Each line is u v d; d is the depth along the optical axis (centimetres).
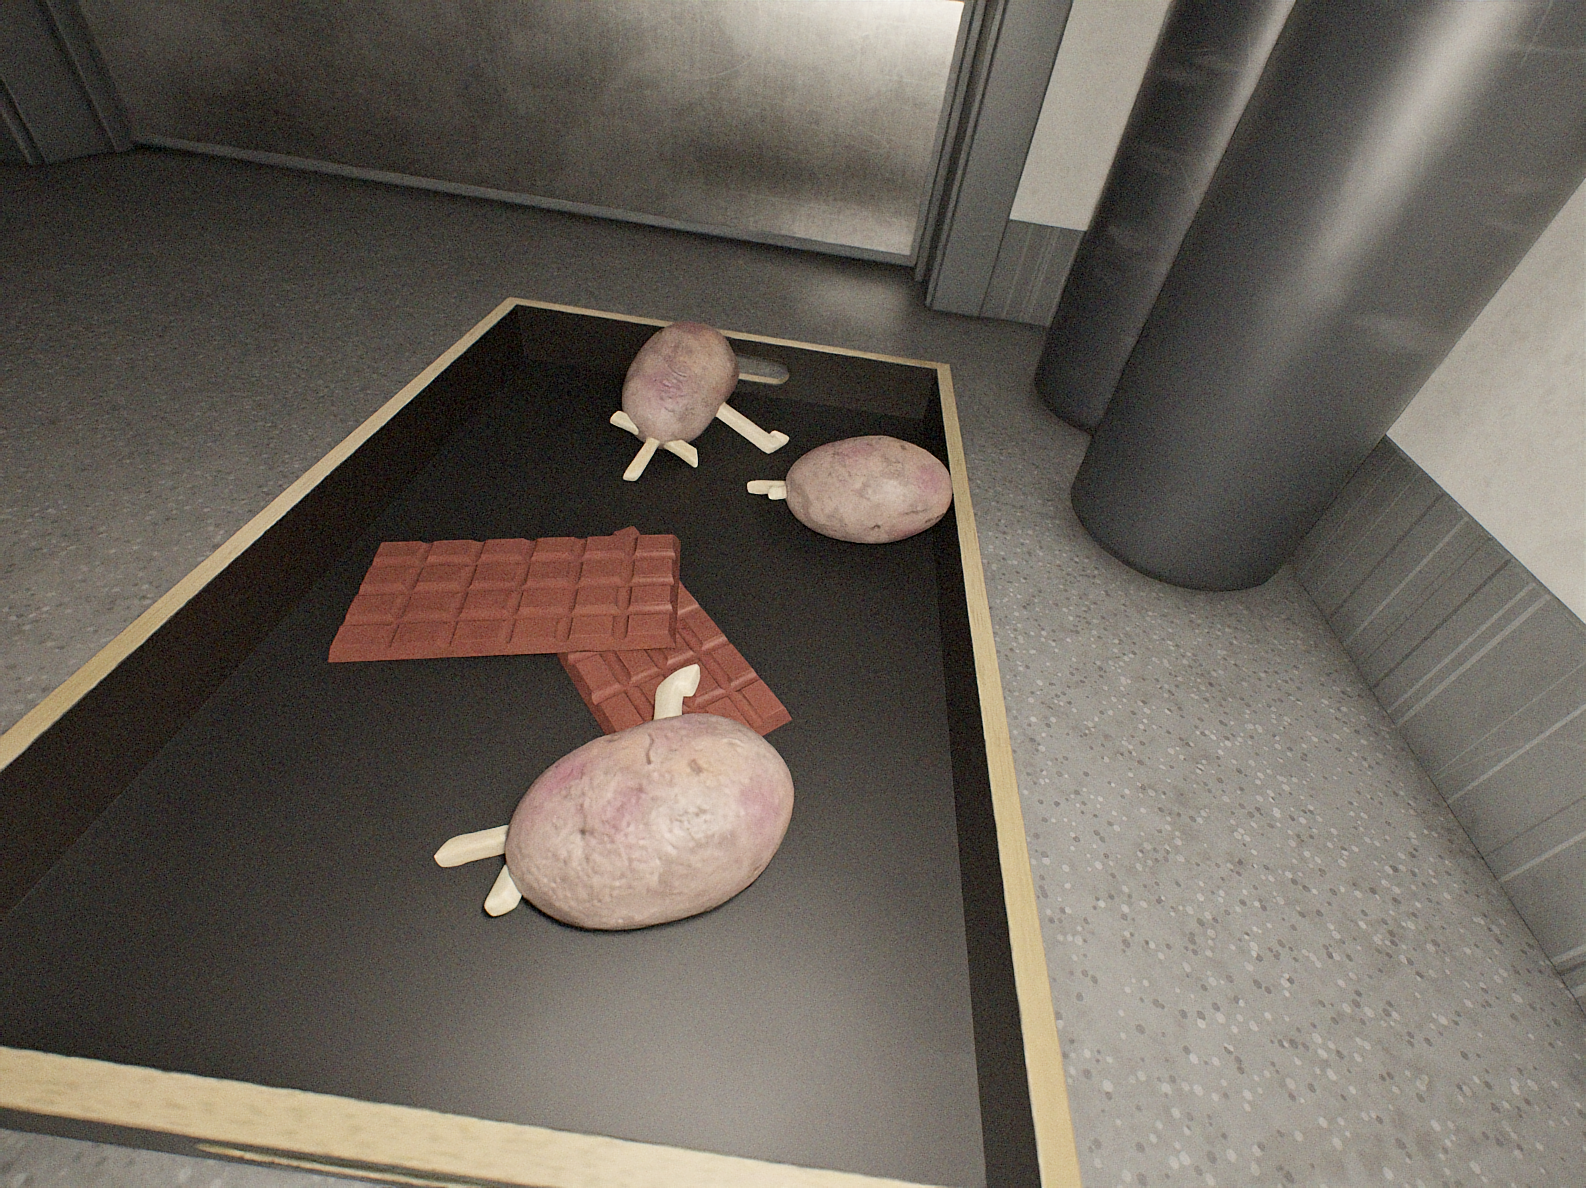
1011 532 46.6
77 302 55.2
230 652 30.6
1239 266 33.8
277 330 55.6
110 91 81.8
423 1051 21.6
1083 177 67.1
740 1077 22.0
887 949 25.4
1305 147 30.3
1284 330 33.2
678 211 83.1
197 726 28.8
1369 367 32.9
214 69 78.9
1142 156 47.2
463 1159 16.5
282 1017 21.8
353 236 72.4
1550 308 33.2
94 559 35.5
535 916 24.9
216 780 27.2
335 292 62.0
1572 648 29.5
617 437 48.9
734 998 23.7
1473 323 37.1
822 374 54.5
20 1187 18.7
